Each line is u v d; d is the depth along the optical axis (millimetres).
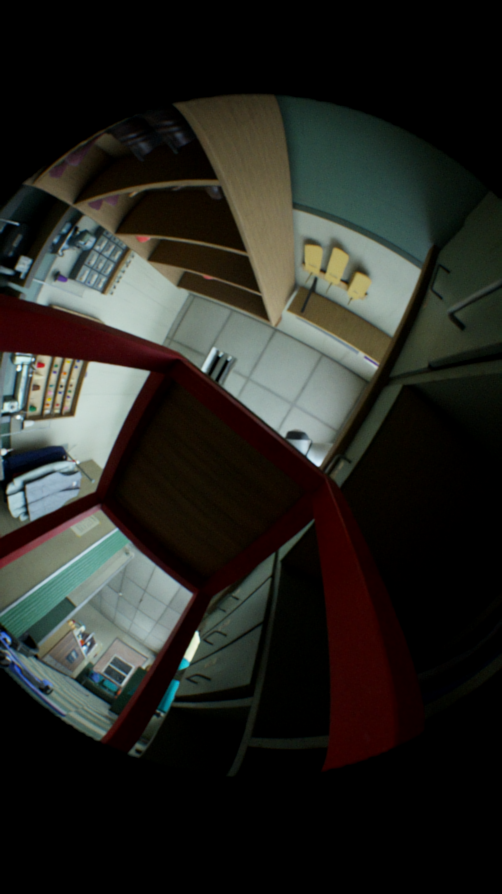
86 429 2006
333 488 290
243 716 154
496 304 102
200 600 375
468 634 189
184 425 376
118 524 414
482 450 279
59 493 1321
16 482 887
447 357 194
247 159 201
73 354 150
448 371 204
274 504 367
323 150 186
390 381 400
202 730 179
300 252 754
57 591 1014
